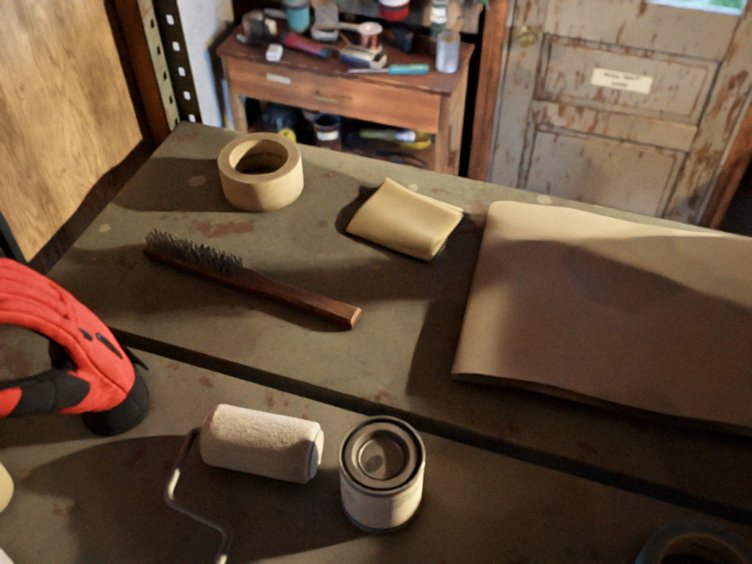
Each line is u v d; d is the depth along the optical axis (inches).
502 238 34.39
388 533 25.70
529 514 26.16
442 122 99.72
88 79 36.65
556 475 27.18
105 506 26.40
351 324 31.49
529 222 35.07
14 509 26.33
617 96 102.68
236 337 31.61
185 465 27.49
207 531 25.76
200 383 30.00
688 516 26.10
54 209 36.49
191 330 31.88
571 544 25.42
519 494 26.67
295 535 25.65
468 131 118.64
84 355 24.70
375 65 98.27
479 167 118.63
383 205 36.91
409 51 102.35
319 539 25.56
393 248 34.96
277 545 25.41
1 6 30.39
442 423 28.90
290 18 102.91
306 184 38.51
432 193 38.00
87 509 26.33
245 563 24.99
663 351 29.84
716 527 24.35
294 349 31.16
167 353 31.99
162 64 39.38
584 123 107.03
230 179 35.98
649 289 32.13
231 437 25.89
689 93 99.01
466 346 30.19
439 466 27.44
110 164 40.02
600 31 96.72
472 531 25.74
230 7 109.76
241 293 33.33
